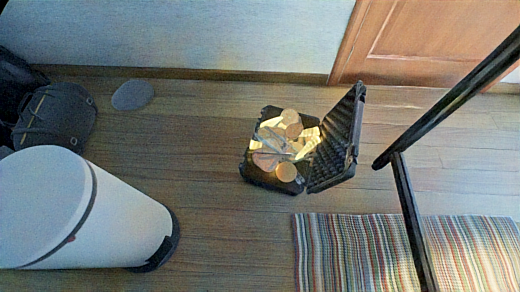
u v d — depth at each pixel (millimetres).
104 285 933
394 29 1127
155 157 1216
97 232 570
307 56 1295
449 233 1043
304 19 1098
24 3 1063
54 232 467
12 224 466
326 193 1133
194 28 1165
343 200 1118
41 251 458
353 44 1210
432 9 1031
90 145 1246
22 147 986
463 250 1010
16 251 446
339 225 1053
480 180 1176
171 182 1151
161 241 930
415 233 834
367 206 1105
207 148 1246
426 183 1165
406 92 1459
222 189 1137
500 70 571
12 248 447
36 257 462
